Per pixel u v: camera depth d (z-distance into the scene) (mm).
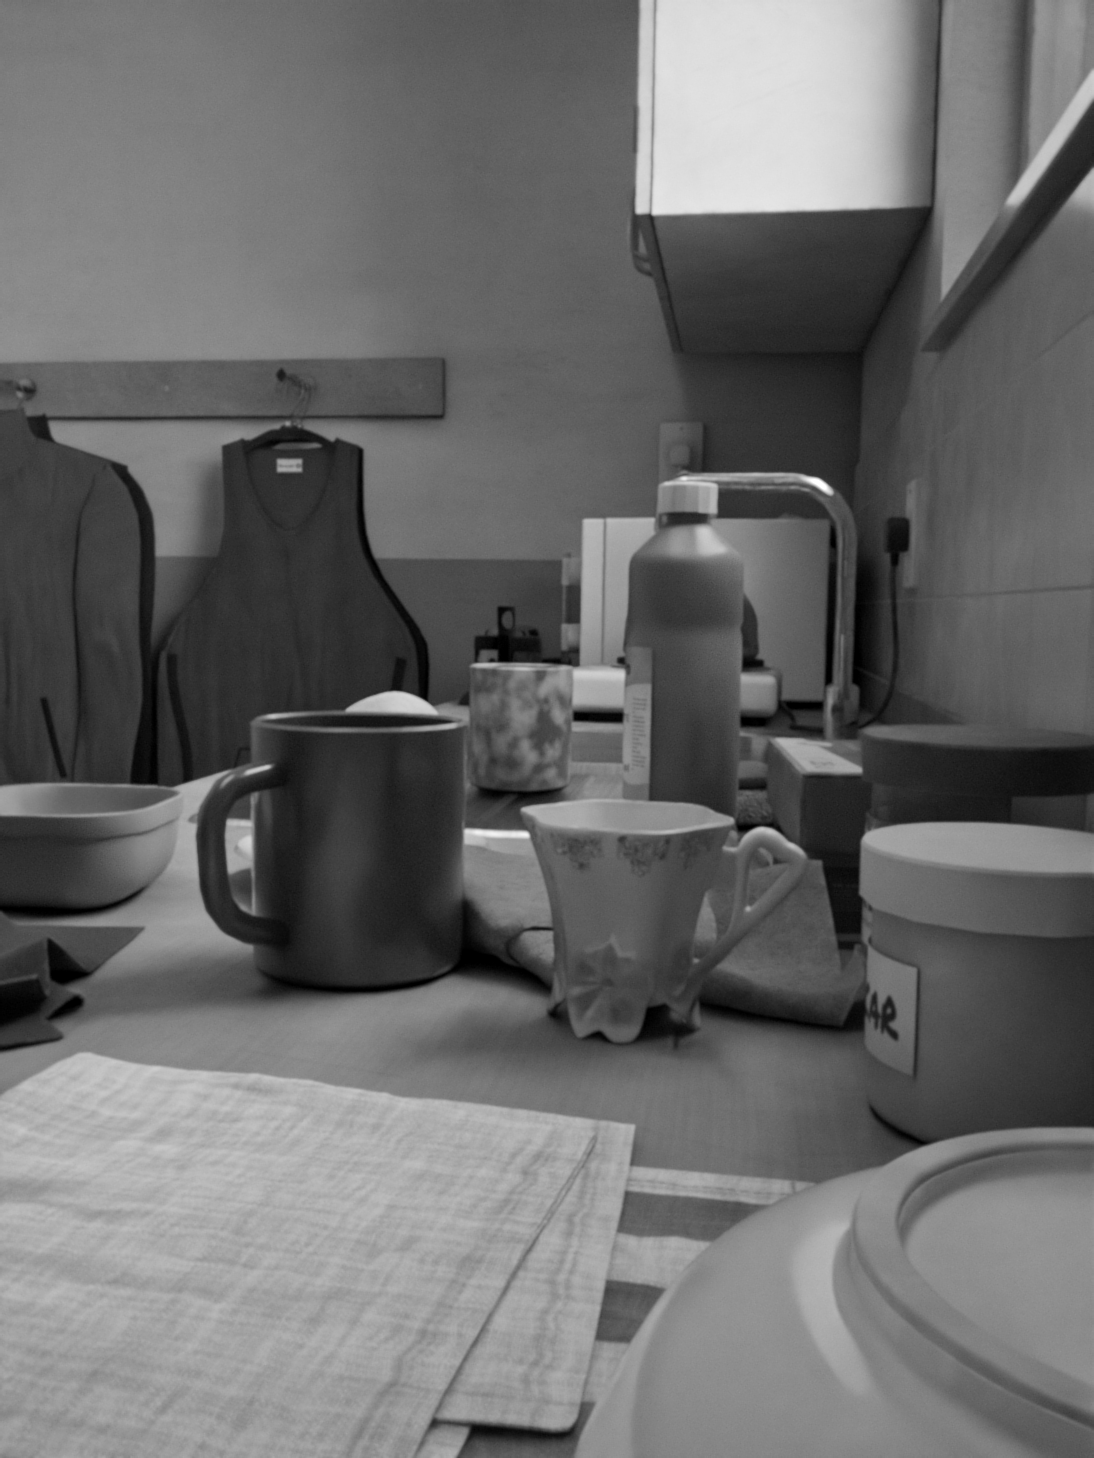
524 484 2426
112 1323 248
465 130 2391
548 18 2355
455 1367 235
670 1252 289
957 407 1219
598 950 431
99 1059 371
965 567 1152
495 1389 232
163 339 2500
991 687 1018
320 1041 428
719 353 2337
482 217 2399
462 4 2374
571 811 472
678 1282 184
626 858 419
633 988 430
